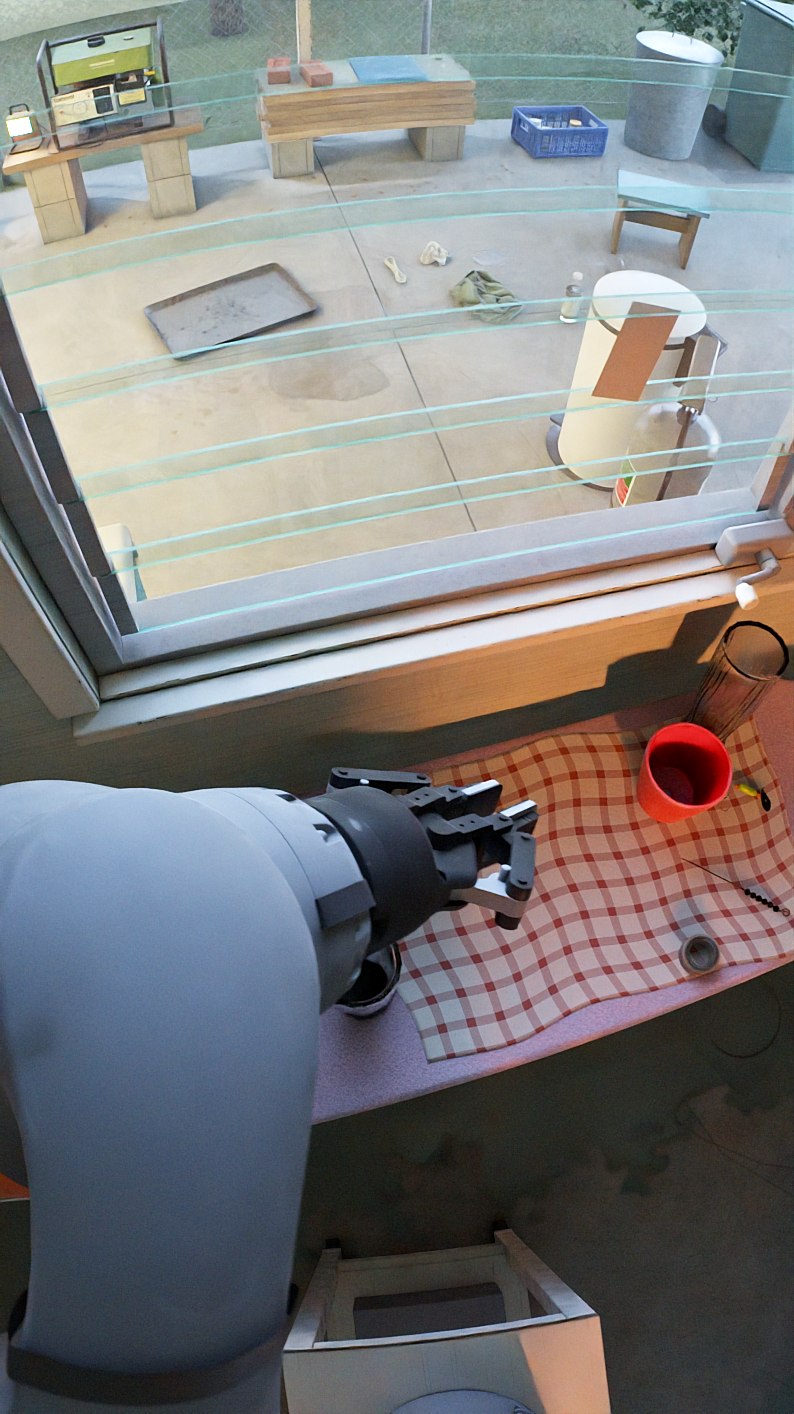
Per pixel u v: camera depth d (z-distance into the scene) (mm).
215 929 192
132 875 185
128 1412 137
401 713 984
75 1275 141
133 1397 137
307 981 217
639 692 1138
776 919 914
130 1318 143
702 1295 1382
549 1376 734
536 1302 1381
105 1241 146
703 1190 1497
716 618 995
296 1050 200
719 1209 1475
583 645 958
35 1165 146
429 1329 1107
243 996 189
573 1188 1501
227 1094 174
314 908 275
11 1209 1399
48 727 786
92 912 173
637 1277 1406
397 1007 857
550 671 995
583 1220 1468
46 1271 140
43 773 867
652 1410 1254
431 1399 708
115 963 170
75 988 163
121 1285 144
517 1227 1460
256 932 203
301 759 1021
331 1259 1273
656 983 878
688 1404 1257
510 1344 754
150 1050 165
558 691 1055
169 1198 156
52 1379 131
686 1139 1552
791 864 949
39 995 159
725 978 882
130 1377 137
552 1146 1544
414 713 994
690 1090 1604
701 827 970
